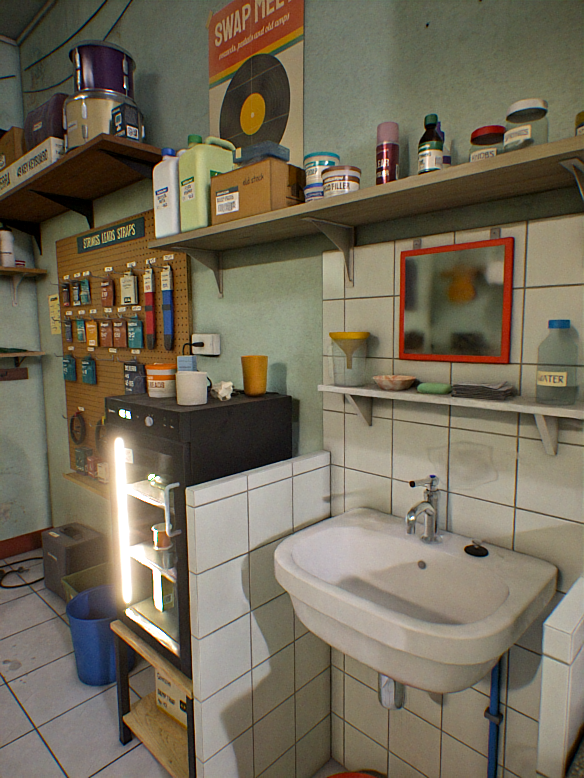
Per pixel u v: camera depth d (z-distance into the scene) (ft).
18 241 9.067
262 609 4.054
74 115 5.560
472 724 3.805
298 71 4.421
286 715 4.370
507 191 3.114
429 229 3.701
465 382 3.413
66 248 8.043
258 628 4.037
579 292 3.029
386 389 3.702
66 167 5.875
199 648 3.615
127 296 6.640
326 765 4.831
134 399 4.531
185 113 5.638
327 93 4.235
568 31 2.964
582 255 3.000
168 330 6.065
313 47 4.293
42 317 9.238
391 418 4.061
